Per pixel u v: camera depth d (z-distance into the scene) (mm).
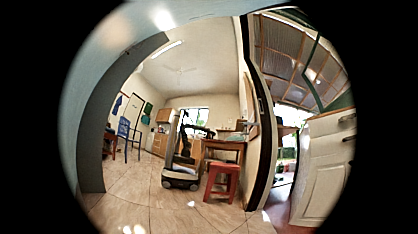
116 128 1501
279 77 1455
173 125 995
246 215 314
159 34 353
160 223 163
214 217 345
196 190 871
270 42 648
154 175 951
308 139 212
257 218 230
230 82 2608
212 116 3111
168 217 252
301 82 978
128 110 2057
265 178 446
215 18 482
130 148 1921
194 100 3575
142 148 2751
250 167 749
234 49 1299
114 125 1407
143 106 2750
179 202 505
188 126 1166
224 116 2989
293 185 363
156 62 1751
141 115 2691
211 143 1272
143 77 2281
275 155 501
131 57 257
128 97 1861
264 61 1273
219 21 554
